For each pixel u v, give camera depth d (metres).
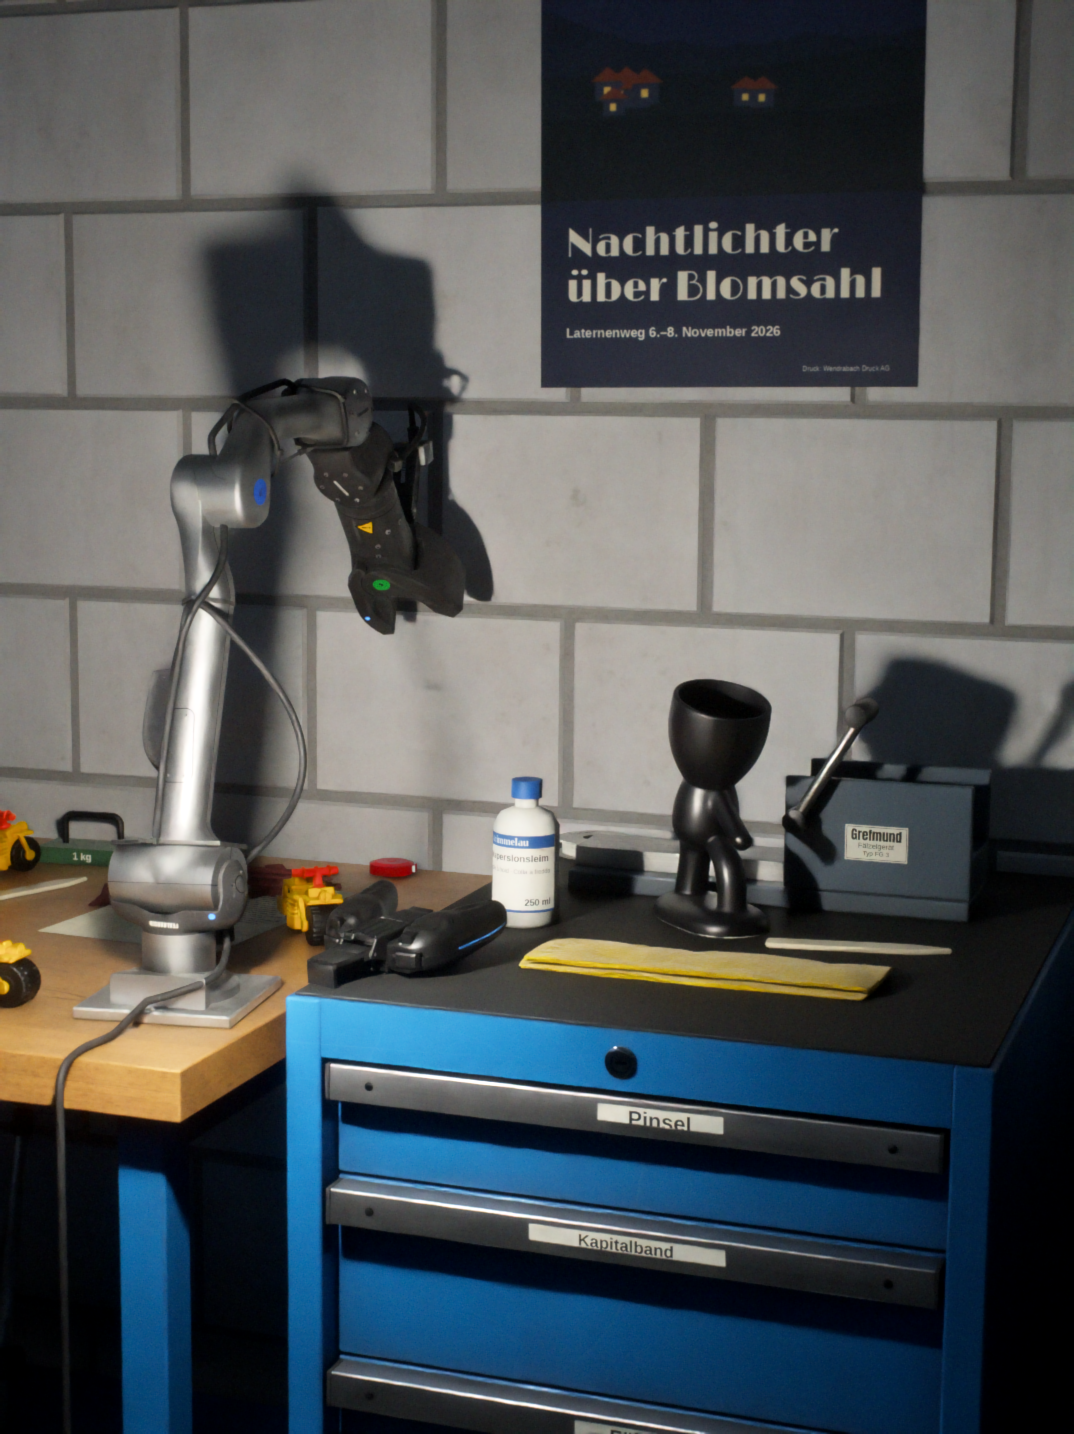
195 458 2.017
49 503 2.733
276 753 2.675
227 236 2.608
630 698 2.517
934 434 2.367
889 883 2.139
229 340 2.625
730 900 2.066
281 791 2.687
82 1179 2.847
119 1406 2.647
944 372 2.355
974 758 2.398
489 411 2.536
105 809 2.764
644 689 2.511
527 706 2.560
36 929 2.287
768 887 2.180
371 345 2.565
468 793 2.599
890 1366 1.749
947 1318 1.698
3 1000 1.990
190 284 2.632
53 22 2.646
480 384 2.528
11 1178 2.514
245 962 2.161
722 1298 1.788
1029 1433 2.031
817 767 2.261
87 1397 2.670
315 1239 1.872
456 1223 1.827
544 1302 1.841
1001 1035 1.745
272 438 2.046
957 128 2.318
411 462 2.398
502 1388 1.857
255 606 2.663
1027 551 2.350
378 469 2.249
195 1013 1.941
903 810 2.125
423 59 2.500
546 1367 1.848
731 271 2.415
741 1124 1.734
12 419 2.735
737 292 2.415
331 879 2.449
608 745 2.534
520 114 2.471
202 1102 1.854
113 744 2.748
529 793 2.075
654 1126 1.758
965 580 2.376
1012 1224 1.813
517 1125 1.828
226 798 2.706
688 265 2.429
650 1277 1.807
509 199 2.495
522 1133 1.828
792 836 2.165
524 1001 1.831
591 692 2.532
